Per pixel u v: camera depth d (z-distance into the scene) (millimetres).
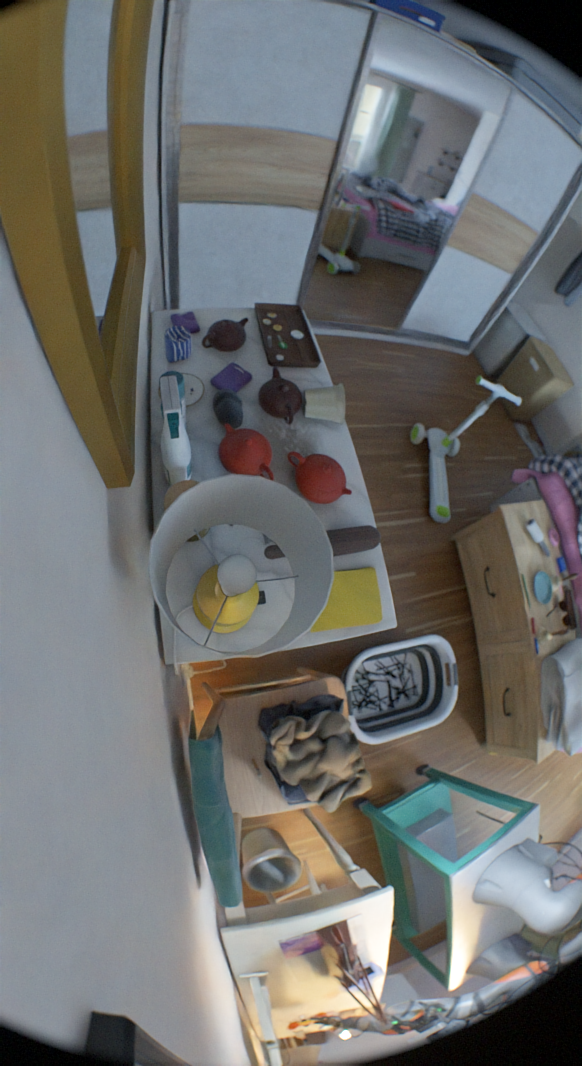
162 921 163
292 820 1115
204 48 400
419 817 950
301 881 980
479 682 1385
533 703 965
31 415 157
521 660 1090
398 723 1160
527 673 1035
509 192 897
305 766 699
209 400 763
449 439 1632
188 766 751
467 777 1192
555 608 1087
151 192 802
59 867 85
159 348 812
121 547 379
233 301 1846
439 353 2214
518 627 1132
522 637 1095
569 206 738
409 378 2047
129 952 84
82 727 173
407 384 2022
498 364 2069
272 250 1523
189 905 283
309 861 1029
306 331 868
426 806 969
